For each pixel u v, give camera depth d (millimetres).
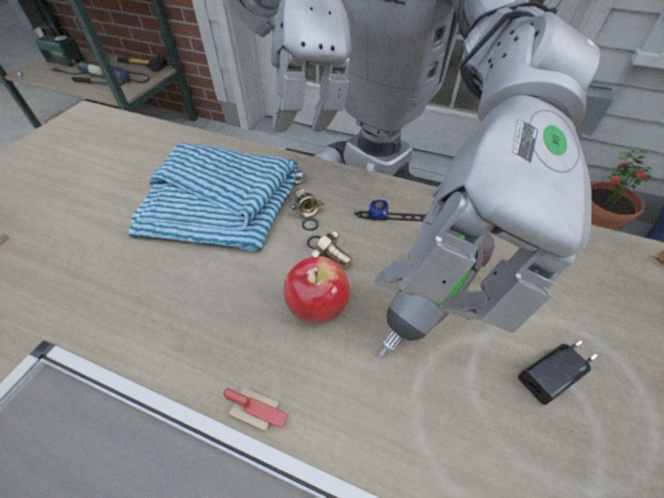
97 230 515
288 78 400
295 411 359
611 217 1490
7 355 398
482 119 242
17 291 451
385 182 578
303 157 620
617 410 358
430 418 354
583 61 217
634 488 317
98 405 358
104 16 2040
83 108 727
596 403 362
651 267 468
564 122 209
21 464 331
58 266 475
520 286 211
